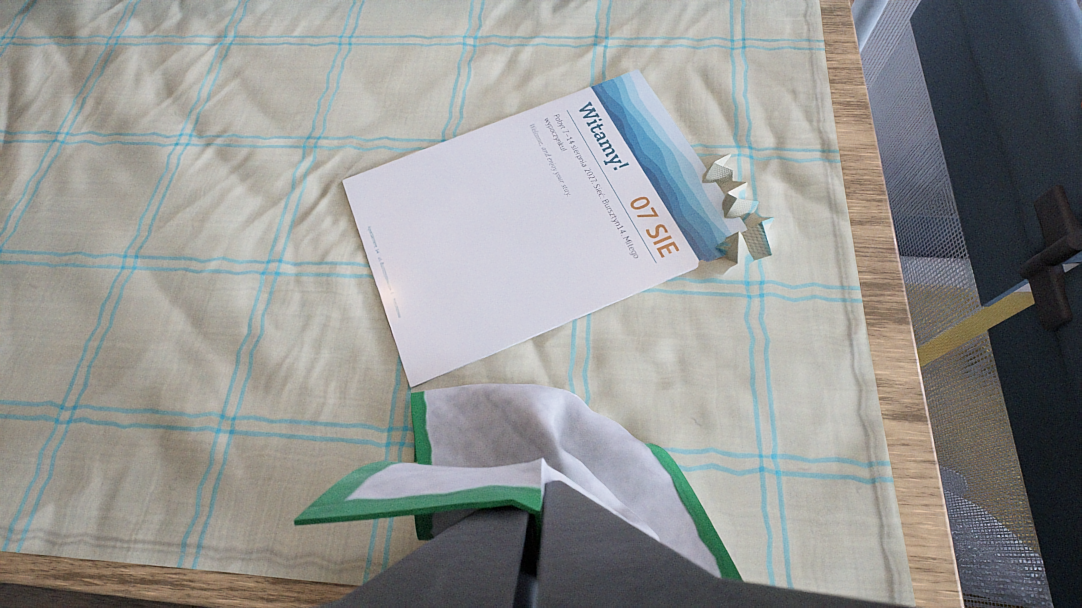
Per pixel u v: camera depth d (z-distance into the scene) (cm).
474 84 27.0
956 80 34.5
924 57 38.1
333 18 29.6
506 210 23.8
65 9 31.5
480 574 5.6
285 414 21.0
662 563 5.6
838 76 25.8
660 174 24.0
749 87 25.8
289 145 26.2
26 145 27.4
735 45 26.9
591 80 26.6
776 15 27.5
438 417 20.0
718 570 17.4
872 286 21.5
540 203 23.8
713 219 22.9
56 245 24.8
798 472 18.9
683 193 23.5
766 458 19.2
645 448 18.9
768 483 18.8
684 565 5.5
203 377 21.8
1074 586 24.2
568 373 20.9
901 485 18.6
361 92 27.3
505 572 5.6
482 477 8.8
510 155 24.9
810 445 19.2
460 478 9.0
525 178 24.4
